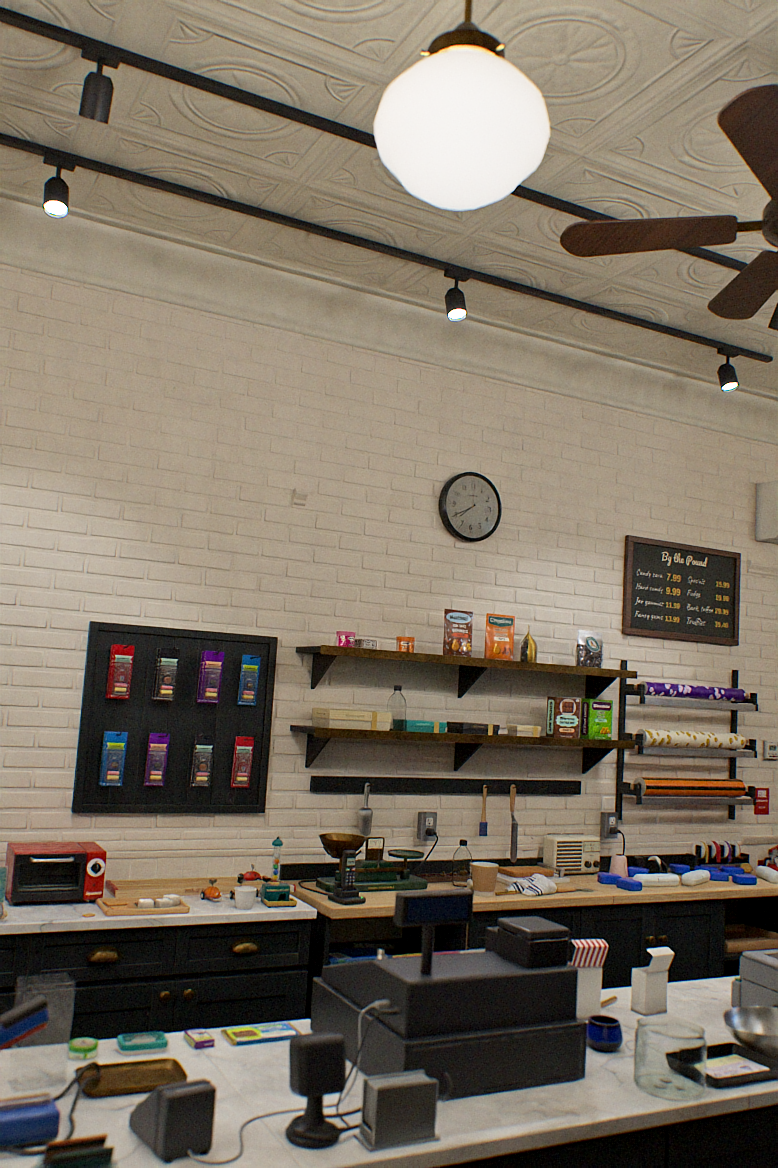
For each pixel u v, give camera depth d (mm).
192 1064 1917
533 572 4422
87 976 2988
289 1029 2116
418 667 4123
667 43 2367
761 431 5100
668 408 4816
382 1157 1585
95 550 3553
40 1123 1548
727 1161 1965
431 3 2280
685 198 3073
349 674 3976
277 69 2560
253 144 2927
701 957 4113
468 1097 1842
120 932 3040
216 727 3692
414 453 4183
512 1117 1766
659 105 2605
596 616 4566
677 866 4471
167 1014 3088
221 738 3697
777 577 5124
